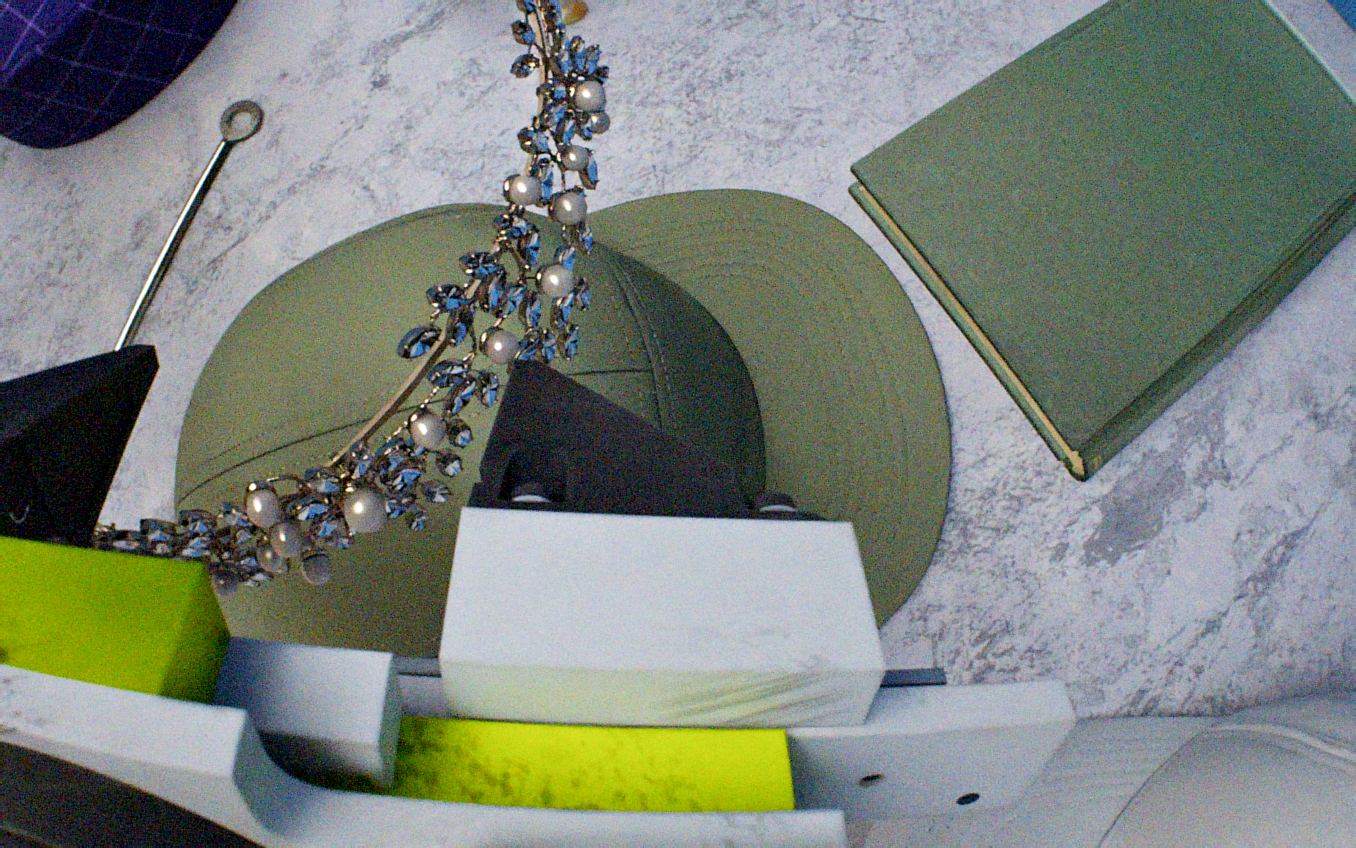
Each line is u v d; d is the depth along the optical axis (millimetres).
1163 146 311
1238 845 197
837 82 350
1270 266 296
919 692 99
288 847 67
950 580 303
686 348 272
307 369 240
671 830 73
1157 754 262
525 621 89
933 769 100
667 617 92
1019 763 101
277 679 78
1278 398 305
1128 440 293
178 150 376
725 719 92
